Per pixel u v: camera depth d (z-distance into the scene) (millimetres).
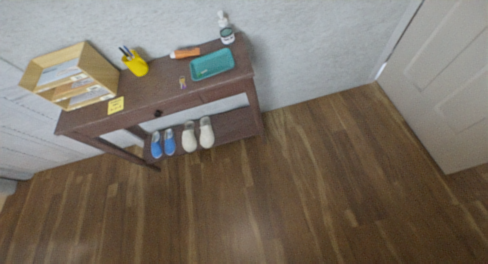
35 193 1771
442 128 1102
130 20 816
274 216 1271
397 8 1011
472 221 1056
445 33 963
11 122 1243
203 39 958
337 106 1527
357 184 1251
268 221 1265
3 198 1824
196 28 902
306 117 1541
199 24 888
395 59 1295
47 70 864
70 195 1681
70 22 782
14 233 1628
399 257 1051
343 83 1500
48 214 1641
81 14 764
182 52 910
